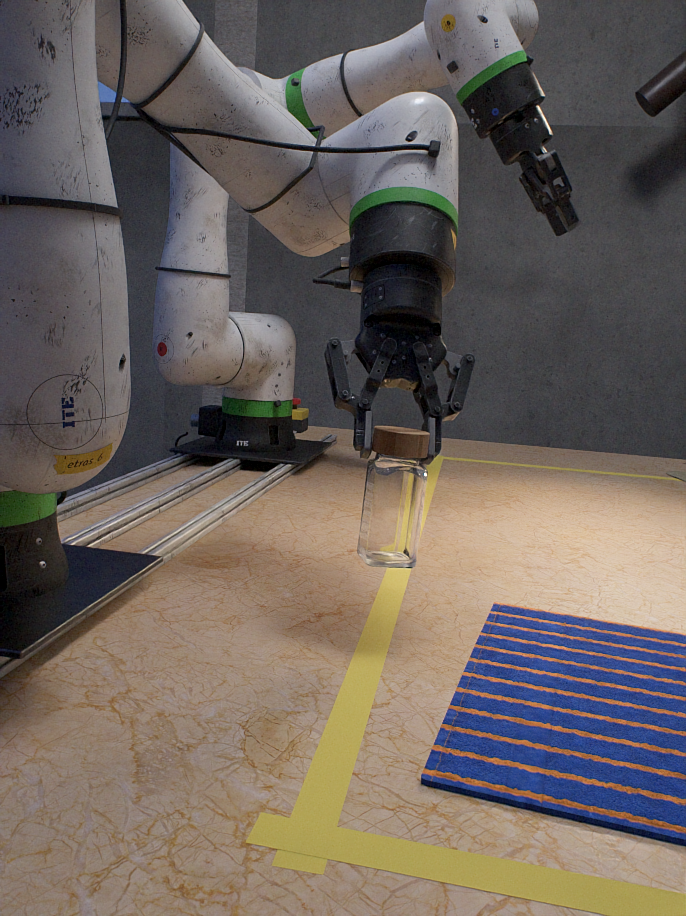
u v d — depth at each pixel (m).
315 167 0.790
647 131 2.482
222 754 0.507
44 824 0.428
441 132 0.738
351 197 0.752
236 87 0.742
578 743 0.541
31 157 0.466
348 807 0.460
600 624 0.765
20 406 0.484
